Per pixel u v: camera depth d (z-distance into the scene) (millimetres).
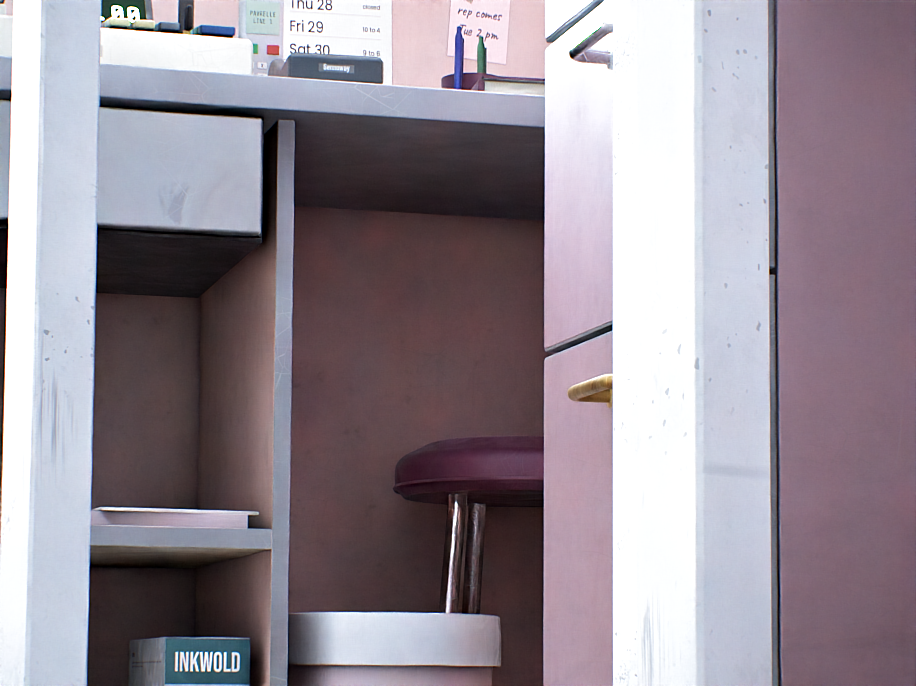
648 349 647
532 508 3053
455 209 3023
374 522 3000
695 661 625
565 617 1990
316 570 2975
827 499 1633
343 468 2996
